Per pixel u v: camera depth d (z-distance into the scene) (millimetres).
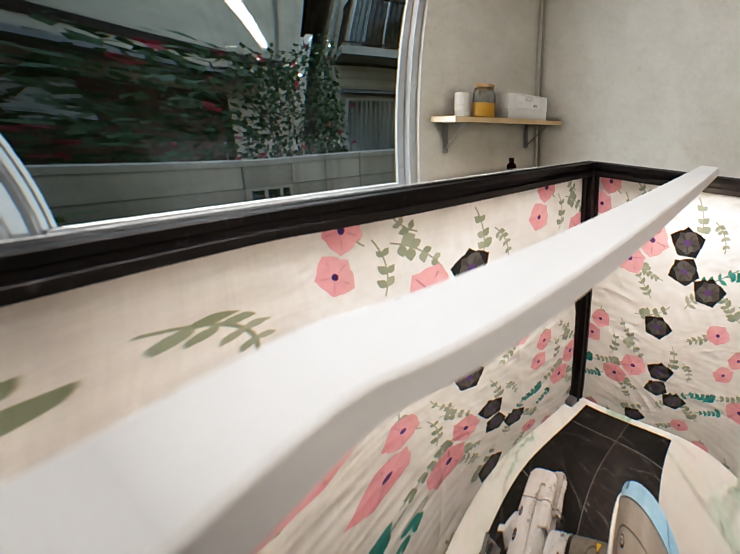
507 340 86
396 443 293
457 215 395
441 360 64
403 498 312
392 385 51
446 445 363
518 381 532
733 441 466
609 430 598
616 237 160
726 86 1023
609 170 621
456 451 382
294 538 236
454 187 355
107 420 163
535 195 530
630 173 592
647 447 526
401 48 998
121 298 154
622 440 556
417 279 345
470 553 387
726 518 428
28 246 133
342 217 240
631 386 640
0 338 144
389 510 300
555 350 640
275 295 193
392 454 290
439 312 83
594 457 506
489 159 1346
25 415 152
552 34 1497
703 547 404
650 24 1180
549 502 362
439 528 370
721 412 485
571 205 632
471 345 73
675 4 1103
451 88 1134
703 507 432
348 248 266
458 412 391
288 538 233
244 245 162
